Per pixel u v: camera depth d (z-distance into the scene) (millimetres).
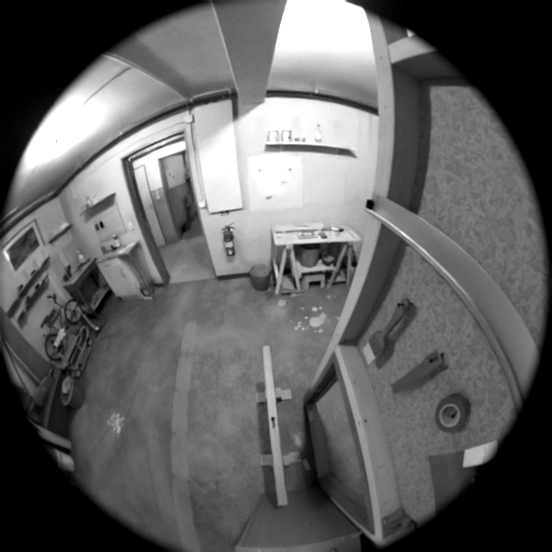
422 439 148
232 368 1440
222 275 2367
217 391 1263
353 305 403
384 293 357
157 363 1422
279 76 731
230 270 2328
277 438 547
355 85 694
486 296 69
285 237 1715
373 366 399
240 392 1264
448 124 71
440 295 186
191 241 3546
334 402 1138
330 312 1879
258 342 1650
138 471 504
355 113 1096
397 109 118
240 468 754
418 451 141
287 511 308
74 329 1344
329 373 629
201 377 1357
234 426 1031
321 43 259
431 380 182
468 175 84
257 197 1731
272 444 525
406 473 134
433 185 158
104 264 1623
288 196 1753
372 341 356
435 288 197
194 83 631
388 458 211
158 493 403
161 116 866
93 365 1212
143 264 2062
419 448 143
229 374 1393
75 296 1512
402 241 274
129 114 637
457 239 139
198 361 1483
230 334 1731
